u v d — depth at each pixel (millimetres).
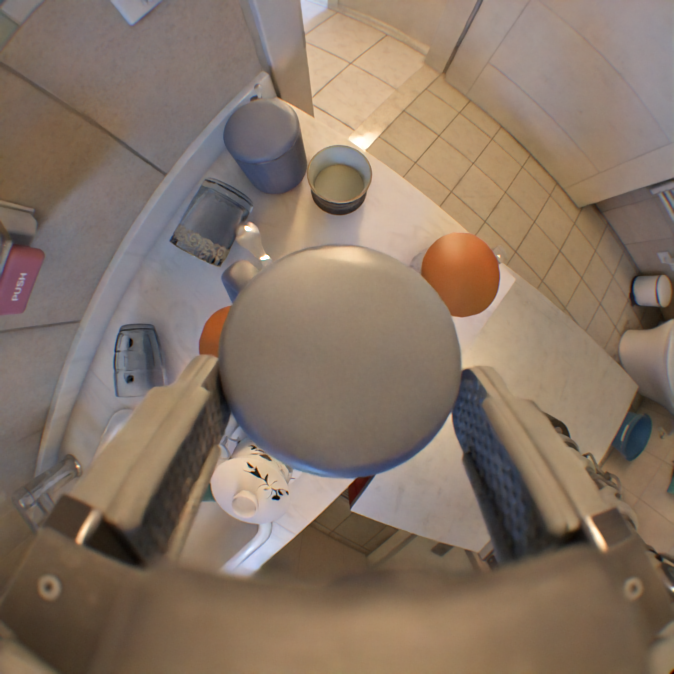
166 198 369
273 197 411
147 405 73
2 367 246
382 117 1179
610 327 1258
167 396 77
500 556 57
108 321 427
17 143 130
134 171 296
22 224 161
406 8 887
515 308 507
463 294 316
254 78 334
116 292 403
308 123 398
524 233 1222
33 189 178
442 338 104
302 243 418
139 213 357
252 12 229
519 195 1203
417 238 414
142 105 229
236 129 285
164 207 379
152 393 78
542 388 522
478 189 1207
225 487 322
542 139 1024
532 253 1231
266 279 109
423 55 1128
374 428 92
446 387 98
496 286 315
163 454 60
